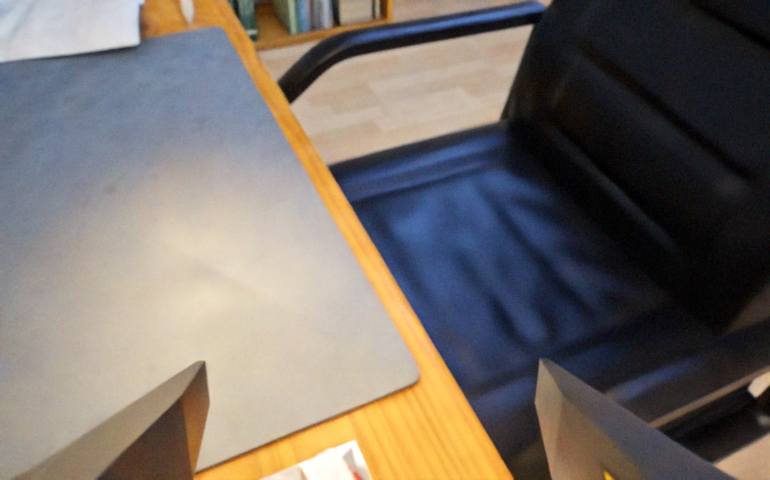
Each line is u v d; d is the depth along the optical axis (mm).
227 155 626
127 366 455
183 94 695
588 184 817
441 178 872
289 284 515
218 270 522
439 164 880
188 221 560
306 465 385
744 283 640
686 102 680
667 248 719
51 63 727
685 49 683
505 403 622
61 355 459
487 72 2178
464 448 427
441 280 742
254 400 441
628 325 705
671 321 705
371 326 489
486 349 675
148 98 687
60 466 85
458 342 679
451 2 2534
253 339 476
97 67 725
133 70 724
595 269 765
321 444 424
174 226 555
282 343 475
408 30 840
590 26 792
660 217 716
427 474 413
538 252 791
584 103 794
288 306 499
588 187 819
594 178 803
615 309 720
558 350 682
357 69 2155
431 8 2490
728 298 660
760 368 497
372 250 551
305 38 2239
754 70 624
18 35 741
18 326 475
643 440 92
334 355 470
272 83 724
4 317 480
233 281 515
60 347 464
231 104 686
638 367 660
